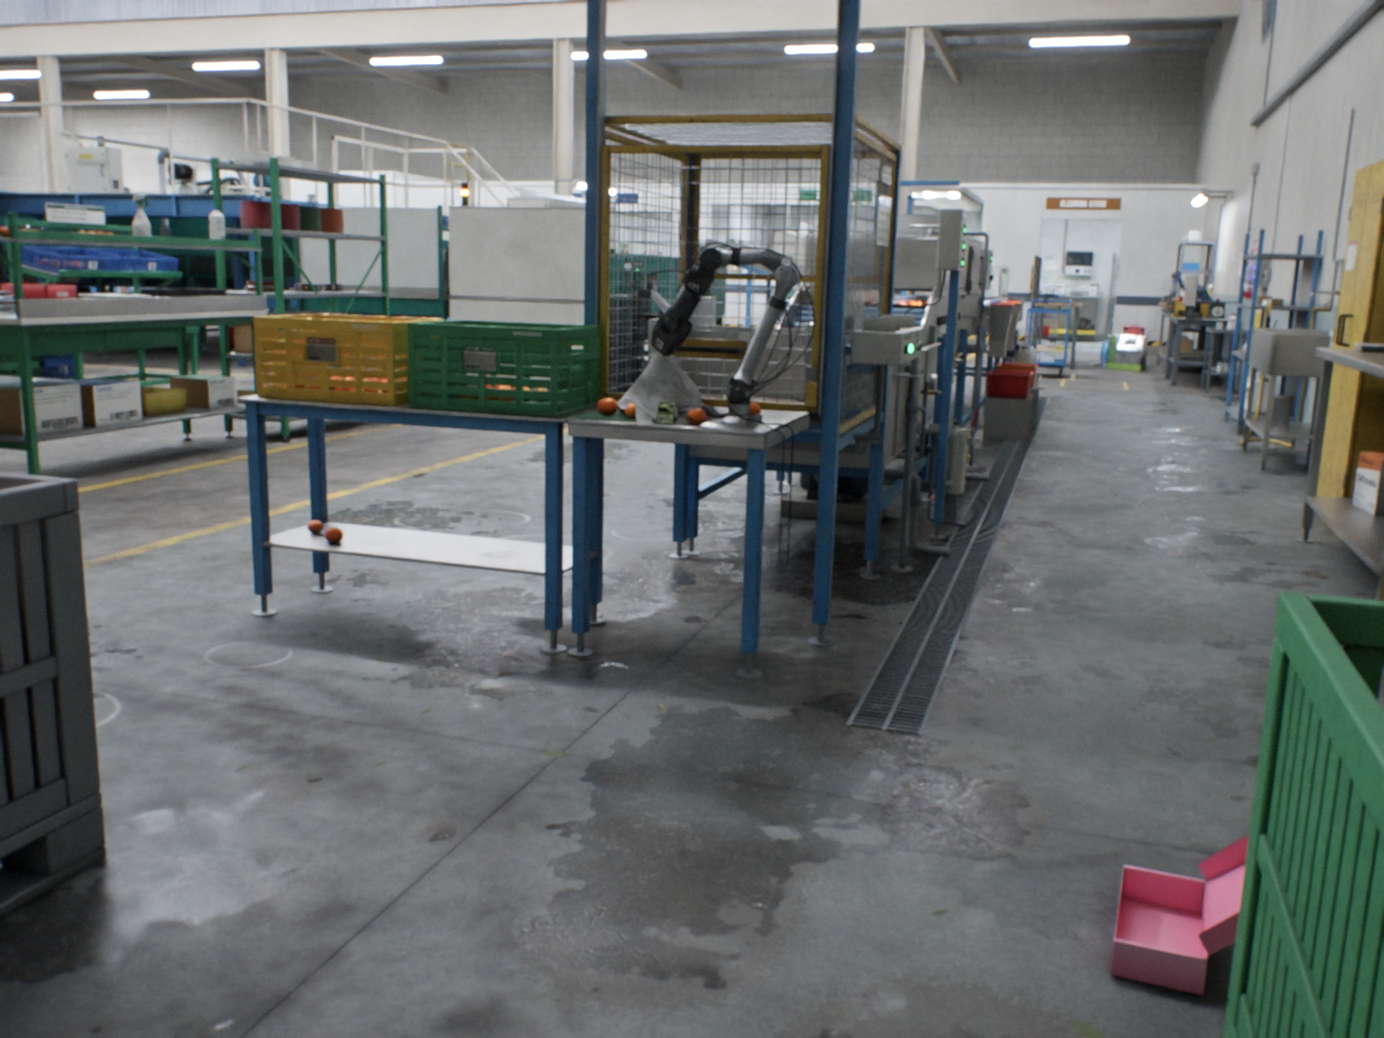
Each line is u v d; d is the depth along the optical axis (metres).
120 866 2.394
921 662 3.793
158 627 3.947
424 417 3.794
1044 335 22.378
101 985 2.001
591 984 2.040
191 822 2.588
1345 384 5.907
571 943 2.163
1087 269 24.443
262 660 3.648
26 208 13.177
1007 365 10.342
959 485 5.963
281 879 2.360
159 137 30.655
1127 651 3.964
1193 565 5.204
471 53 25.191
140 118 30.722
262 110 29.631
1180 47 22.410
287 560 4.875
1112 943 2.210
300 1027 1.905
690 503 5.128
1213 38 21.399
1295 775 1.503
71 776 2.325
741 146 3.715
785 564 5.029
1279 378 10.968
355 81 28.742
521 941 2.165
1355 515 5.241
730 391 3.555
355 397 3.876
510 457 7.660
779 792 2.816
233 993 1.989
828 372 3.776
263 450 4.019
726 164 26.440
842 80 3.604
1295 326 10.366
